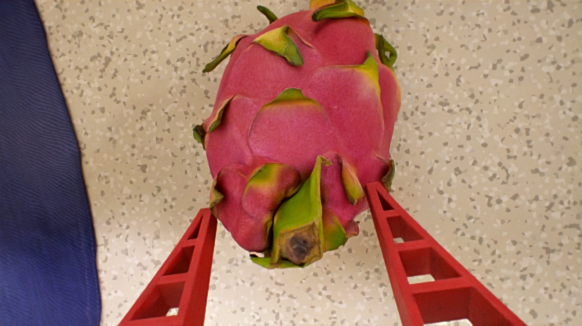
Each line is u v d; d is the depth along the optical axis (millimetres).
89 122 212
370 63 127
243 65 132
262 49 131
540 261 188
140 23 208
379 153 127
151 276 210
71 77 213
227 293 205
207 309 207
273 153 112
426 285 87
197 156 206
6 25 214
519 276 189
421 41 192
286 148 112
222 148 125
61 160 212
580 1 184
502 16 188
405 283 89
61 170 212
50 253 213
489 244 190
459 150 191
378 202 114
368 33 150
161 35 207
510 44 188
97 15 211
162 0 207
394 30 194
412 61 193
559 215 186
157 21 207
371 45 147
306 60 124
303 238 96
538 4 186
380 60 161
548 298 188
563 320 187
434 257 97
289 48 123
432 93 192
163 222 209
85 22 212
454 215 192
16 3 213
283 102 112
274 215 109
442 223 193
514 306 189
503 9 188
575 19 184
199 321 100
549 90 186
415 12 192
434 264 98
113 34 210
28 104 213
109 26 210
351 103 122
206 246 115
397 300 94
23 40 213
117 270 212
